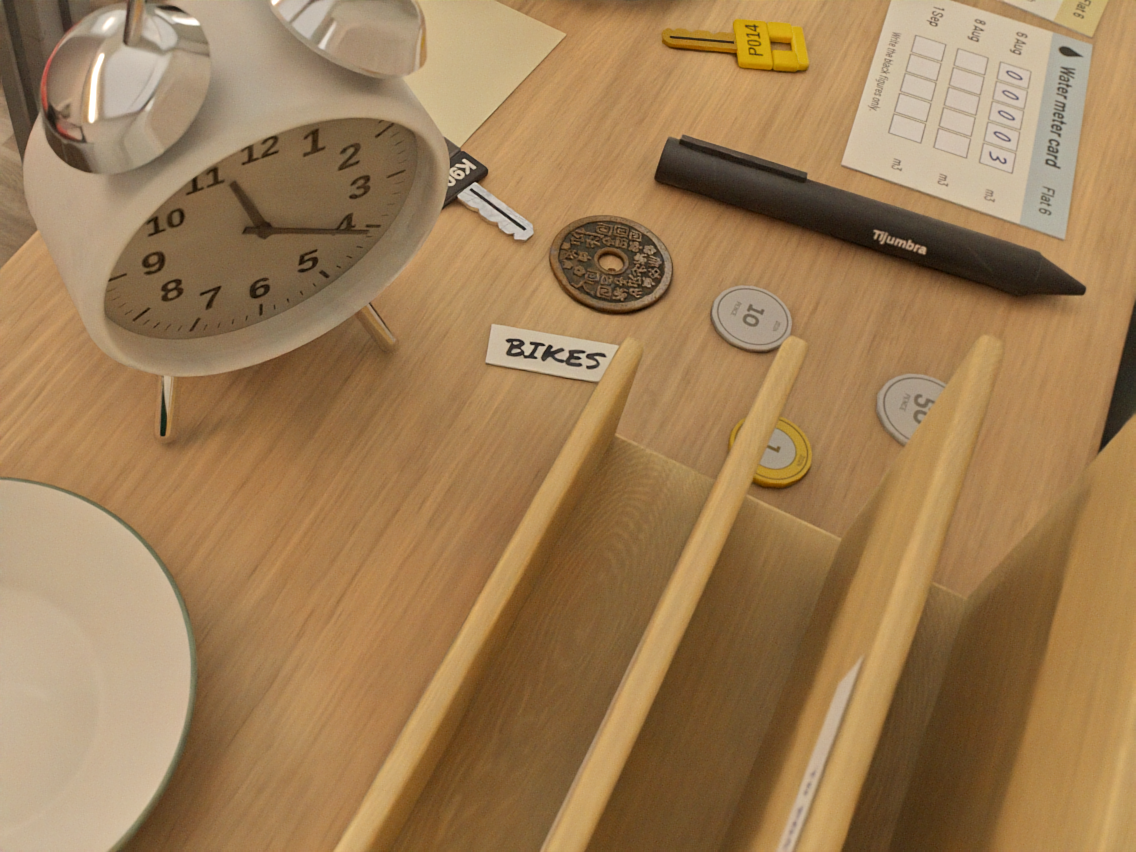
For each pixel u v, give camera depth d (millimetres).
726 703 313
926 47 471
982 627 302
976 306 400
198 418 368
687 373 382
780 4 484
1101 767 195
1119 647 211
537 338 387
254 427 367
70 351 381
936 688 317
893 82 459
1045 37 477
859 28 477
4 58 784
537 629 324
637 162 433
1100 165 439
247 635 330
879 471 363
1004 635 281
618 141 438
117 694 308
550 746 306
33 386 373
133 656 310
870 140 441
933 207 424
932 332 393
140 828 300
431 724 266
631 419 372
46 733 305
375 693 321
